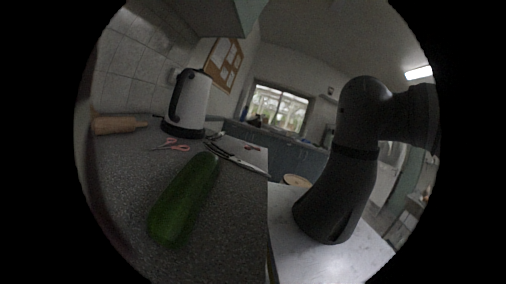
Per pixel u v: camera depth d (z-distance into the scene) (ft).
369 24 1.291
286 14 3.147
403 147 2.822
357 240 0.406
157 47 0.939
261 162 1.134
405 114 0.288
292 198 1.149
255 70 6.184
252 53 5.535
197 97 1.046
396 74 2.188
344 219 0.523
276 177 5.257
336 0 1.207
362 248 0.275
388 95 0.431
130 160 0.346
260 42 5.978
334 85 5.836
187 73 0.784
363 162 0.540
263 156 1.354
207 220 0.313
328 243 0.466
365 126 0.534
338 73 5.718
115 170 0.210
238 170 0.817
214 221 0.322
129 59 0.574
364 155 0.532
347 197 0.563
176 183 0.279
